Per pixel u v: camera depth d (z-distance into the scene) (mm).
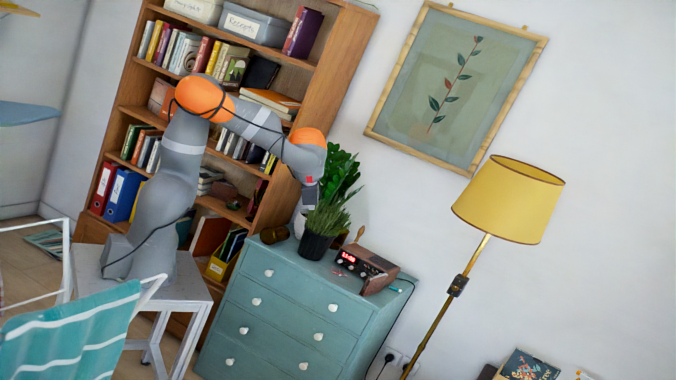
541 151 2155
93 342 1146
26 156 3166
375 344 2418
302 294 2224
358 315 2133
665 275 2047
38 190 3363
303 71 2500
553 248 2197
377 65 2372
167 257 1978
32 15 2560
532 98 2136
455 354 2445
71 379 1168
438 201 2361
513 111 2173
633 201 2050
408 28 2290
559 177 2143
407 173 2398
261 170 2370
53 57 2977
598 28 2003
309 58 2440
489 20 2134
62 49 2995
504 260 2286
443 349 2465
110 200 2739
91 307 1075
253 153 2396
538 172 2063
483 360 2396
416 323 2499
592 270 2150
